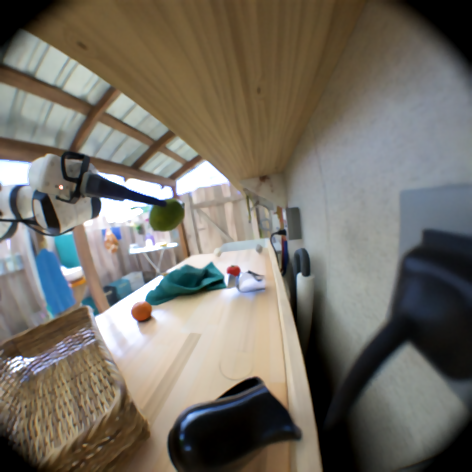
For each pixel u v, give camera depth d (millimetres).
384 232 107
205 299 416
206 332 274
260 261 680
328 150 187
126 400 75
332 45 60
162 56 72
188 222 2544
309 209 351
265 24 51
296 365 129
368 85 64
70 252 1604
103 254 2325
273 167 519
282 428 55
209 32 58
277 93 146
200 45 70
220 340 247
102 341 139
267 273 529
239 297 399
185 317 335
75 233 807
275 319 280
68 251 1573
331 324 248
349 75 77
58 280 880
